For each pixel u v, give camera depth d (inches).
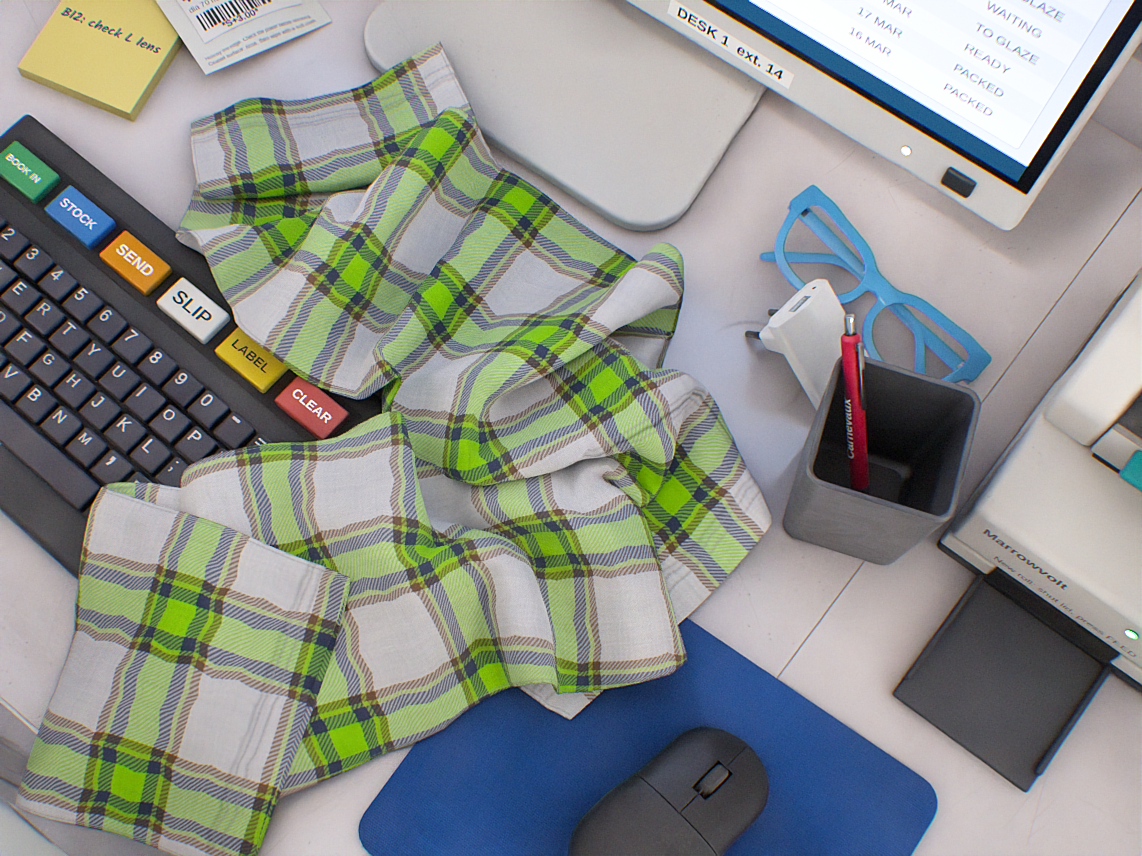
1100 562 28.46
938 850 29.30
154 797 28.96
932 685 30.14
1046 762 29.48
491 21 35.22
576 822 29.27
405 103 34.52
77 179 33.49
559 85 34.63
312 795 29.55
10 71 35.23
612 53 34.95
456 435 30.27
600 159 33.97
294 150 33.73
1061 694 30.10
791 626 30.81
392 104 34.60
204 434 31.16
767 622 30.84
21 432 31.13
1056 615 29.98
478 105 34.43
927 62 27.48
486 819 29.27
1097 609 28.72
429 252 33.29
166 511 29.99
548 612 29.95
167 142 34.61
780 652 30.63
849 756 29.76
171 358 31.78
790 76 29.93
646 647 29.27
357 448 30.35
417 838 29.13
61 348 31.80
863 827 29.28
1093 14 24.64
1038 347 33.03
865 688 30.39
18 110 34.87
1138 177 34.53
